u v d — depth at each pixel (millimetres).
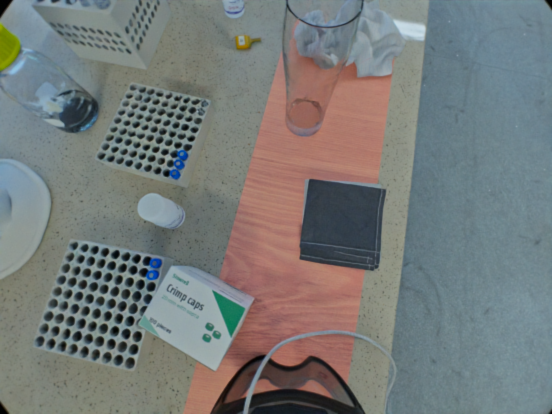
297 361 290
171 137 342
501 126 1356
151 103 340
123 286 285
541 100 1393
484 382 1070
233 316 232
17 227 315
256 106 369
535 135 1342
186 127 347
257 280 312
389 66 376
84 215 333
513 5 1560
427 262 1191
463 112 1377
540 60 1458
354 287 309
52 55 395
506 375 1075
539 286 1161
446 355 1097
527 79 1426
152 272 280
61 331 274
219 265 317
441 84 1420
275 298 306
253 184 340
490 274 1175
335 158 348
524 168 1298
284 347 294
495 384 1068
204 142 356
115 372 289
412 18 406
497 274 1175
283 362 290
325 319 300
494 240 1212
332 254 311
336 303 305
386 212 331
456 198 1263
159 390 284
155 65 388
